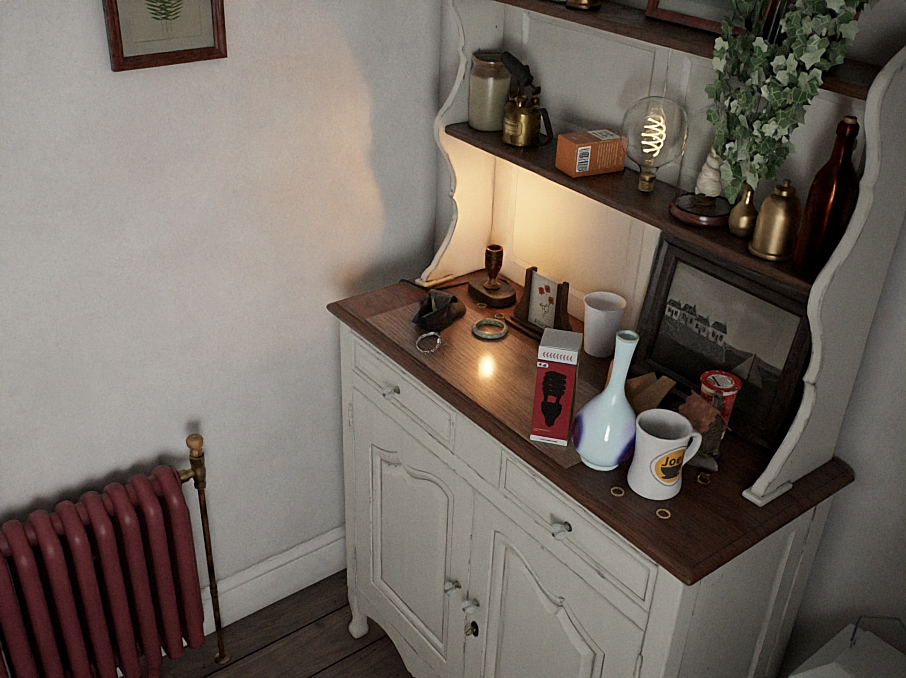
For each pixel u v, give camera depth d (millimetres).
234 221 2052
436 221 2407
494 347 1887
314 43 1988
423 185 2338
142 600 2103
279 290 2205
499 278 2155
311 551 2631
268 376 2294
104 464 2112
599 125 1808
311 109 2051
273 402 2338
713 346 1683
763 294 1577
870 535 1615
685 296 1717
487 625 1919
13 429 1941
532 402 1719
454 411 1781
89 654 2170
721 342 1669
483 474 1760
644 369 1801
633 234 1807
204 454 2275
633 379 1785
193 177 1949
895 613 1619
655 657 1496
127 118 1812
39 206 1780
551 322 1911
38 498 2046
